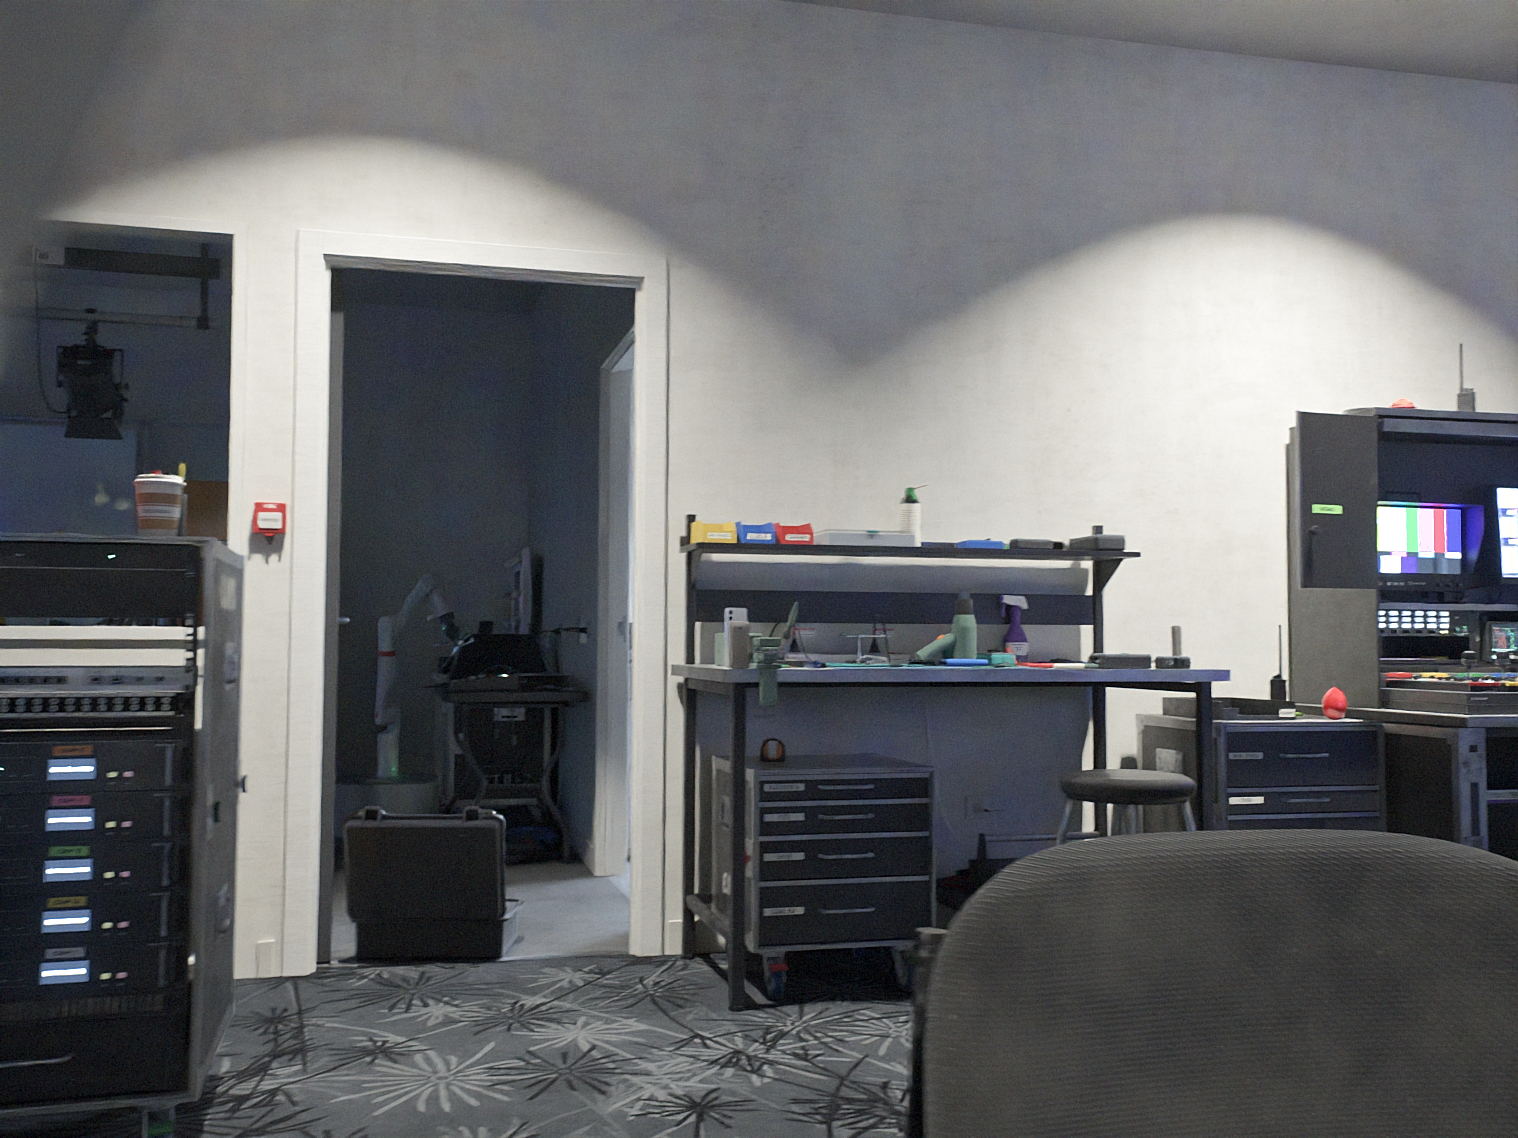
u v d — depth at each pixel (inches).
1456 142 203.91
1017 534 184.25
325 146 164.63
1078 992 31.23
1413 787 169.91
